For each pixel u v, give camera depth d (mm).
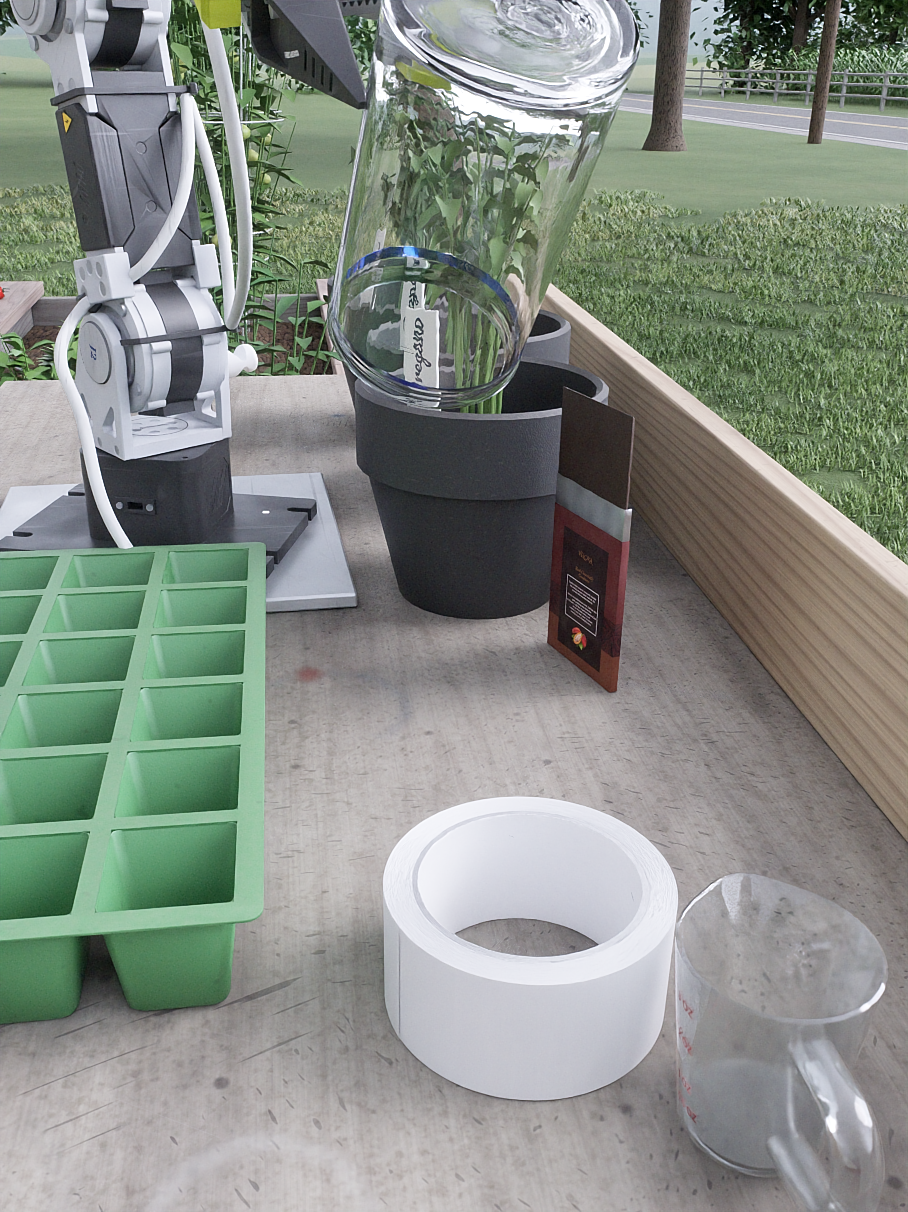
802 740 576
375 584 740
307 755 556
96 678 563
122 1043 392
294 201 10686
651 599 726
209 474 748
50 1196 339
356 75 398
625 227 9218
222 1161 351
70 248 7760
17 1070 381
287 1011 406
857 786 539
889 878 478
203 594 611
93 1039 393
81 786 467
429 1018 374
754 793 533
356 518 847
